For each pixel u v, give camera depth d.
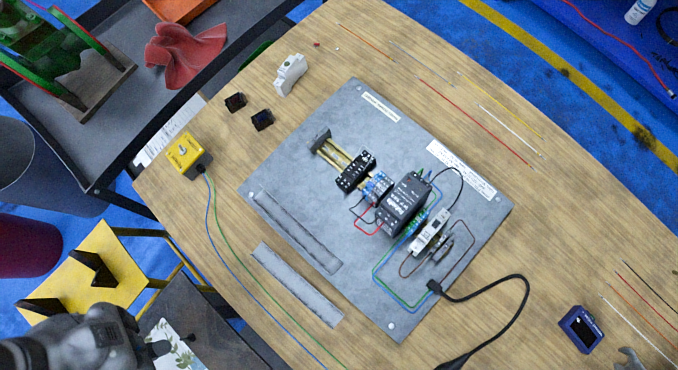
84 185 0.662
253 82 0.692
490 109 0.681
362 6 0.740
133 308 1.406
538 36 1.751
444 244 0.562
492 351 0.579
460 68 0.702
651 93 1.689
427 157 0.633
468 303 0.598
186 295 0.652
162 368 0.616
